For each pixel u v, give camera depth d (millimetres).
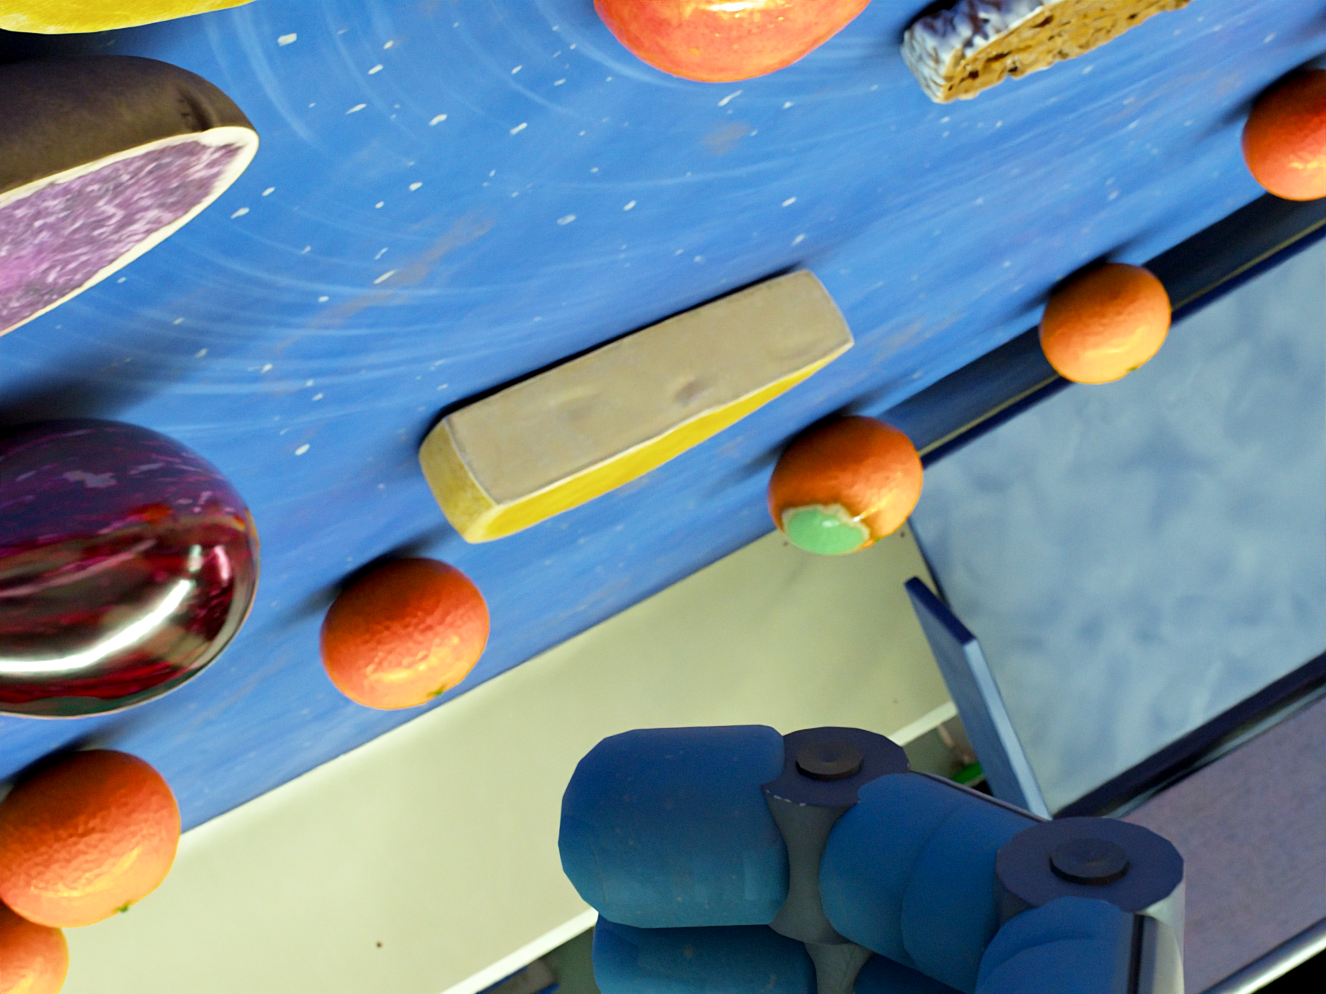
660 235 707
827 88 663
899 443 1144
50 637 527
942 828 200
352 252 576
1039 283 1131
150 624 536
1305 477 1295
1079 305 1144
